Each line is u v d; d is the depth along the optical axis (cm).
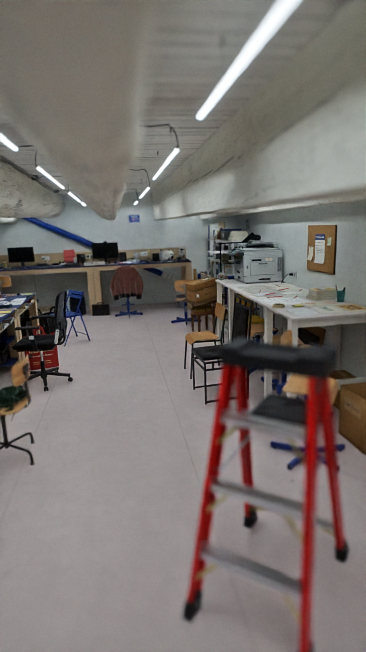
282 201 230.5
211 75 221.1
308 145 191.1
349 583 207.9
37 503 277.2
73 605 201.5
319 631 184.4
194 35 173.9
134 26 45.5
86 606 200.6
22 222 905.4
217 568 219.5
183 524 252.4
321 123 178.1
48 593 208.6
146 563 224.5
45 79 59.2
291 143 209.0
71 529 252.0
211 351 432.6
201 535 190.5
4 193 431.2
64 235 910.9
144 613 195.8
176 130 343.4
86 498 280.3
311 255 466.7
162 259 911.0
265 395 419.0
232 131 304.9
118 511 266.2
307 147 192.2
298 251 504.9
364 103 147.8
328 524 223.5
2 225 900.8
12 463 326.3
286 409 216.1
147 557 228.5
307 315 348.5
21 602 204.3
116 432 368.9
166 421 386.0
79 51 50.8
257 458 319.9
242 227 718.4
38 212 665.9
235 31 171.9
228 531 245.3
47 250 925.1
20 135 342.7
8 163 479.4
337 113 165.3
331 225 420.0
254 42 138.2
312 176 189.4
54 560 229.1
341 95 161.8
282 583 172.8
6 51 53.3
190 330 718.3
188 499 275.1
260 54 196.1
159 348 618.8
